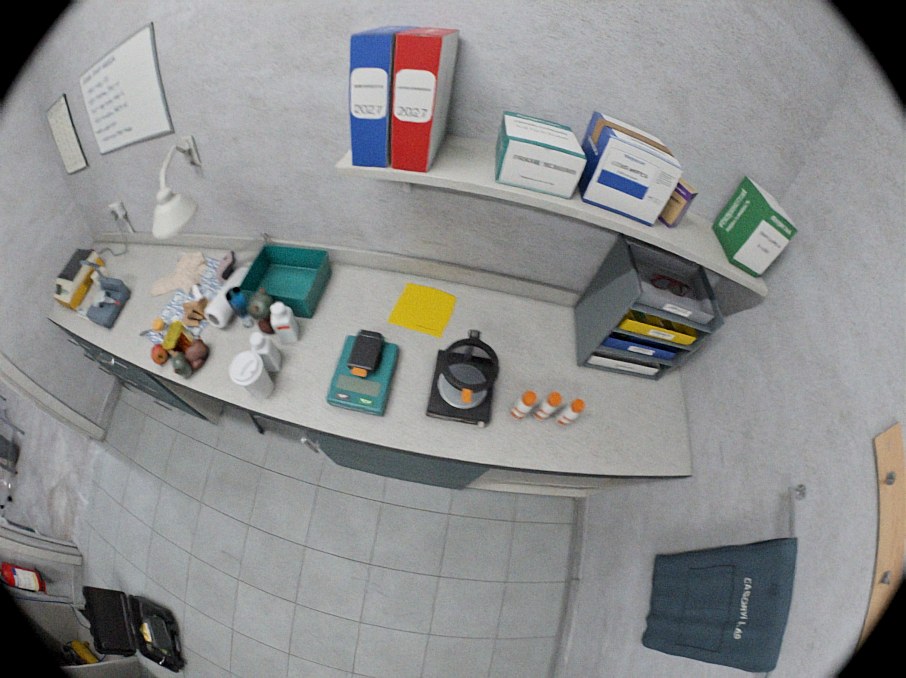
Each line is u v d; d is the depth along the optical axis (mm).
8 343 420
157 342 819
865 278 255
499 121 626
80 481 1004
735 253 567
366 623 1114
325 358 890
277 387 824
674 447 862
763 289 579
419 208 875
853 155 201
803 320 476
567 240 888
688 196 516
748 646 241
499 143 578
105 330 795
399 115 459
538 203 571
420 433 817
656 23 323
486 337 991
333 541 1319
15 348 479
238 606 1009
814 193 389
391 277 1069
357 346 829
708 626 397
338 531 1351
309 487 1441
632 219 580
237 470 1406
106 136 524
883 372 197
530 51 467
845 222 297
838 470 278
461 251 994
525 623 1181
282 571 1182
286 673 850
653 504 972
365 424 810
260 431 1515
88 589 471
